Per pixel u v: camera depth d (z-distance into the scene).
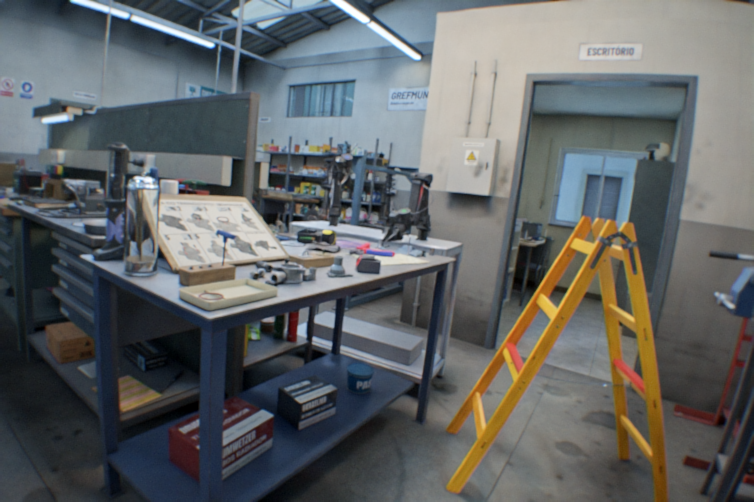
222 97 1.756
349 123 7.528
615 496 1.540
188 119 1.911
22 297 2.144
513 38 2.887
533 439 1.952
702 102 2.253
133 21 6.798
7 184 4.176
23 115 5.685
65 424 1.616
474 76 3.048
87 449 1.493
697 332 2.354
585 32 2.607
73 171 2.789
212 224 1.337
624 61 2.489
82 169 2.687
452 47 3.158
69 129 2.811
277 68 8.486
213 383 0.867
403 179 6.965
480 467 1.707
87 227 1.307
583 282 1.403
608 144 5.182
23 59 5.497
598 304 5.112
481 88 3.054
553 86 4.254
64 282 1.597
